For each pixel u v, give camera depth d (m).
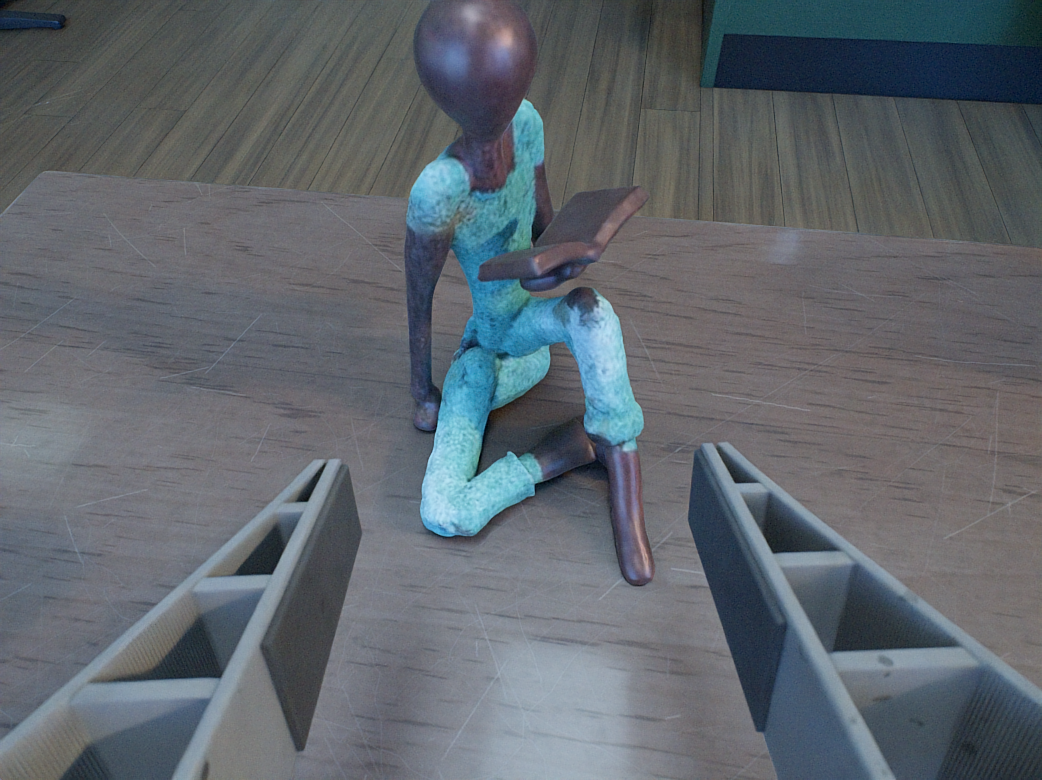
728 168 1.411
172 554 0.158
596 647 0.142
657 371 0.185
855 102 1.536
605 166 1.431
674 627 0.144
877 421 0.172
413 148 1.497
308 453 0.173
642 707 0.135
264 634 0.067
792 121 1.502
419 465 0.170
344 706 0.137
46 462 0.175
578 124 1.529
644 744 0.131
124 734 0.062
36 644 0.147
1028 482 0.161
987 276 0.201
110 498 0.168
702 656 0.140
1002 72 1.465
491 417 0.178
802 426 0.172
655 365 0.186
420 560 0.155
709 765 0.128
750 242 0.214
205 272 0.215
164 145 1.541
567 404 0.179
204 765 0.054
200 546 0.159
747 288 0.202
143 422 0.181
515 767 0.129
